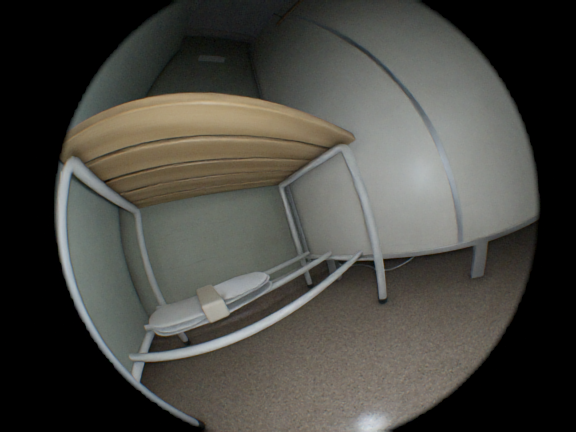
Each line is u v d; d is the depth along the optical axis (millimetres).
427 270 271
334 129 240
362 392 51
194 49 355
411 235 260
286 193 593
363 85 254
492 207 79
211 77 453
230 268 388
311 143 276
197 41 355
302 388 87
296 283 512
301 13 210
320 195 470
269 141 226
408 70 142
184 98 81
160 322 84
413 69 130
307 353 177
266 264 466
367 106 272
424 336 96
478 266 102
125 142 63
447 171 168
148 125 73
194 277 310
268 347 208
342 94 311
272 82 539
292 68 415
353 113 309
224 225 412
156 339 129
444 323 87
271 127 187
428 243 224
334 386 80
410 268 334
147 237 243
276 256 497
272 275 468
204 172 242
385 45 137
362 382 72
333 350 169
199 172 233
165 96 66
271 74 531
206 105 101
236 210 449
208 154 192
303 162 376
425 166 209
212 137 162
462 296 101
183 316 115
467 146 111
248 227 461
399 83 180
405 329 142
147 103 53
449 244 179
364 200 273
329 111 364
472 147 101
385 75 195
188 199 354
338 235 441
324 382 94
